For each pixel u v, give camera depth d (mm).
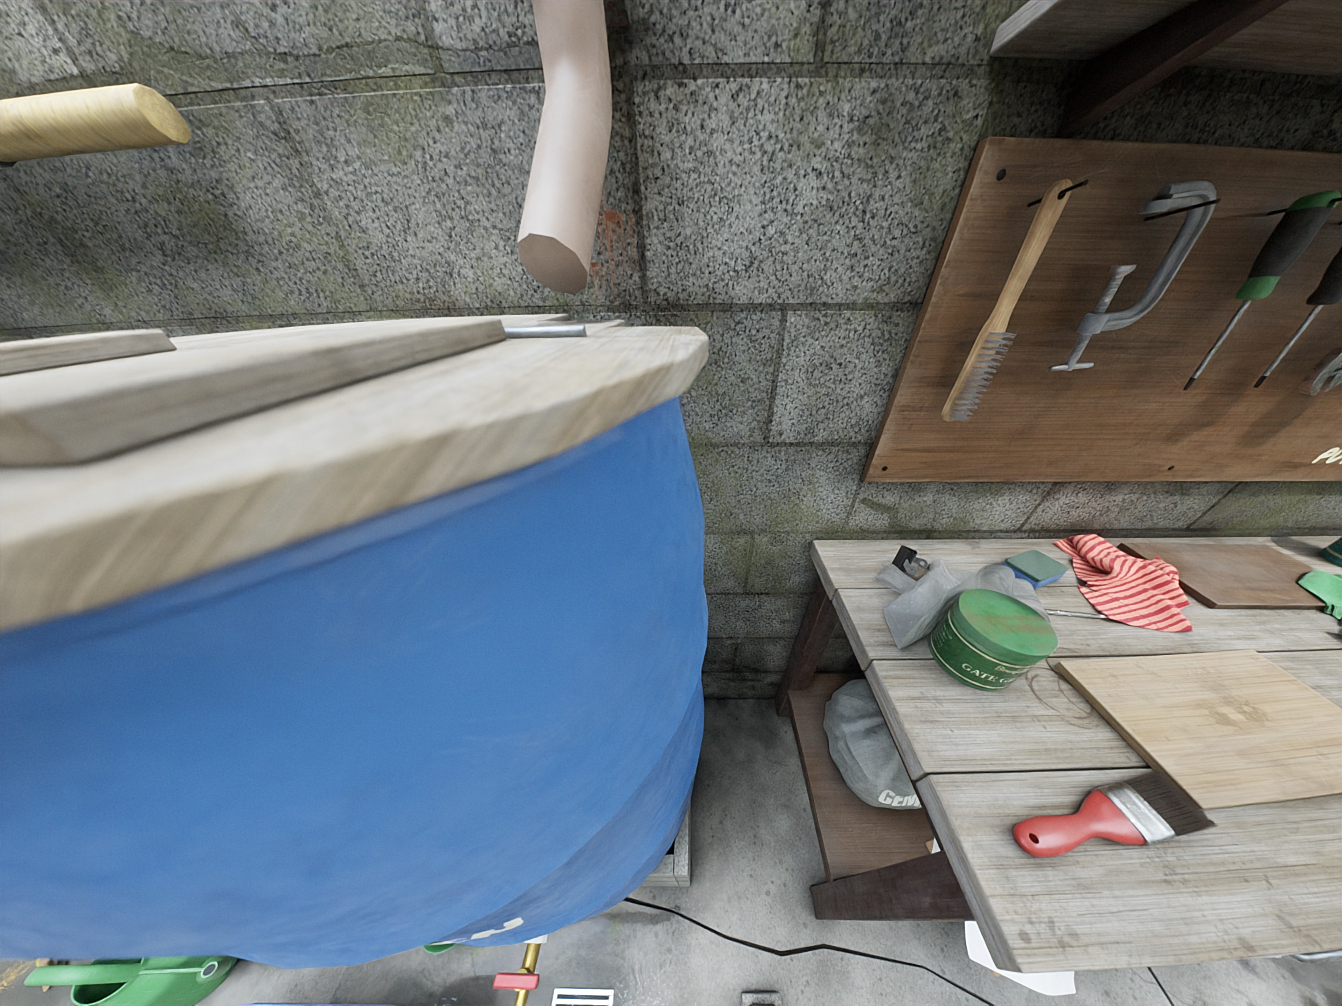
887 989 702
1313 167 341
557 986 711
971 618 428
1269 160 339
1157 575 577
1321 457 567
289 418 82
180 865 94
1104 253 396
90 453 60
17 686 64
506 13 302
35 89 320
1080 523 694
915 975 716
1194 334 449
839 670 1099
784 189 379
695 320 465
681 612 241
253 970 717
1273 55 288
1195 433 542
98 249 408
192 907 101
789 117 344
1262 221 371
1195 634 511
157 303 448
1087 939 269
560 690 153
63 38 300
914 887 433
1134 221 376
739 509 675
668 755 336
